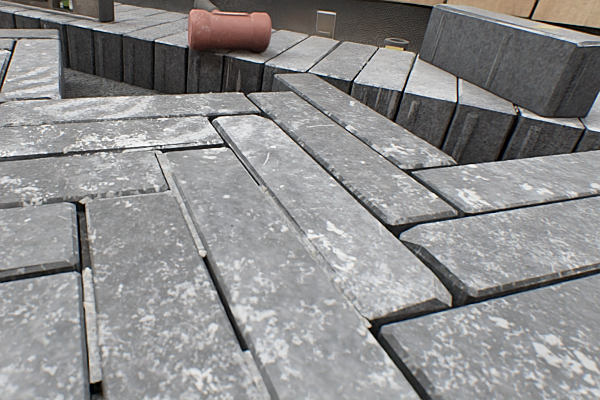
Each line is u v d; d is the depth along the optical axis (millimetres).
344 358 174
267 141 353
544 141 459
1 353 165
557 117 458
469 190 302
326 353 176
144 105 404
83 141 328
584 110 456
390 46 758
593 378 173
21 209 247
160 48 641
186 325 183
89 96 637
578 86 440
